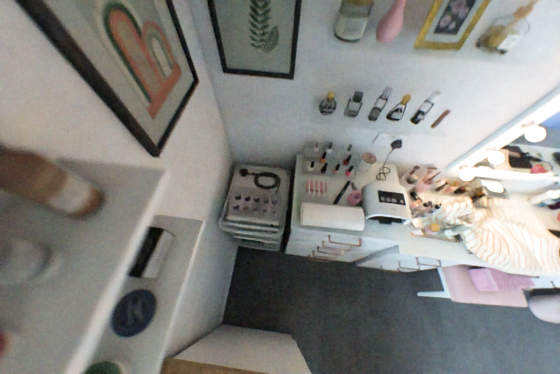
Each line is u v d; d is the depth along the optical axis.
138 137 0.448
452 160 1.053
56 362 0.183
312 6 0.566
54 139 0.295
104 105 0.368
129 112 0.401
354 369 1.348
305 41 0.647
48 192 0.201
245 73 0.748
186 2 0.582
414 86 0.732
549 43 0.569
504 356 1.400
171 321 0.404
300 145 1.100
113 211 0.260
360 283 1.619
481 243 1.020
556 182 1.040
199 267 0.934
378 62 0.675
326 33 0.620
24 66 0.252
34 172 0.186
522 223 1.085
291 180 1.450
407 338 1.442
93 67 0.319
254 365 0.754
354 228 0.911
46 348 0.188
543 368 1.370
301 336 1.434
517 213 1.118
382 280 1.634
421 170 1.160
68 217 0.254
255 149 1.181
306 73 0.740
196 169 0.782
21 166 0.179
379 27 0.523
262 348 0.991
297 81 0.772
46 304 0.206
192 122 0.706
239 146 1.175
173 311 0.412
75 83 0.314
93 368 0.329
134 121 0.417
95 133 0.357
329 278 1.632
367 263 1.456
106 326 0.396
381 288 1.604
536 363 1.383
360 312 1.517
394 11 0.490
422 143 0.974
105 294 0.212
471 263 1.081
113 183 0.281
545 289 1.626
